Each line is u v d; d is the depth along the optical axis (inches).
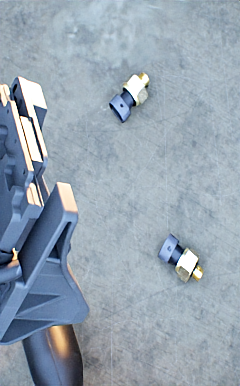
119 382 36.79
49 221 18.99
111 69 40.33
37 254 19.26
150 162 39.23
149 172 39.11
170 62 40.44
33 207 18.53
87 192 38.86
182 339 37.26
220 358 37.06
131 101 39.09
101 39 40.71
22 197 18.66
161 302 37.66
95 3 41.18
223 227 38.50
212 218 38.60
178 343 37.22
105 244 38.28
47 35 40.75
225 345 37.20
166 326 37.40
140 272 37.98
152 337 37.28
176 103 39.94
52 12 41.05
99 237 38.35
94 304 37.62
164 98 39.99
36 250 19.32
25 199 18.56
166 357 37.07
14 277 19.02
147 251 38.21
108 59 40.46
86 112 39.80
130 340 37.24
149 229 38.46
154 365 36.98
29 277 19.45
